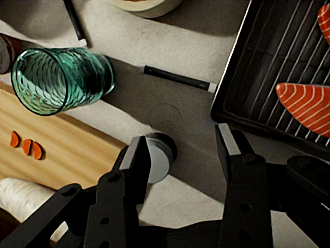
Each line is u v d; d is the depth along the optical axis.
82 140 0.354
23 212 0.349
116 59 0.323
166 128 0.334
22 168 0.410
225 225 0.057
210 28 0.278
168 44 0.297
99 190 0.090
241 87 0.287
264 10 0.256
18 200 0.358
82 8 0.315
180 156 0.342
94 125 0.368
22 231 0.078
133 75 0.324
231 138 0.109
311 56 0.244
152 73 0.309
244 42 0.271
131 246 0.064
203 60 0.291
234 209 0.062
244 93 0.288
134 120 0.345
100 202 0.077
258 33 0.264
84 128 0.354
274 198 0.084
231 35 0.274
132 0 0.281
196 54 0.292
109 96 0.344
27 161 0.401
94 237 0.063
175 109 0.322
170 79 0.305
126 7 0.254
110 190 0.089
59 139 0.366
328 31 0.221
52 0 0.323
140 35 0.304
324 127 0.241
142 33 0.302
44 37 0.345
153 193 0.376
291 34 0.256
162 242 0.064
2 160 0.419
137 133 0.350
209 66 0.292
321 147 0.282
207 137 0.321
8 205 0.361
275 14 0.254
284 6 0.237
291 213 0.086
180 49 0.295
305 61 0.260
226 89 0.293
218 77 0.293
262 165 0.084
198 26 0.281
